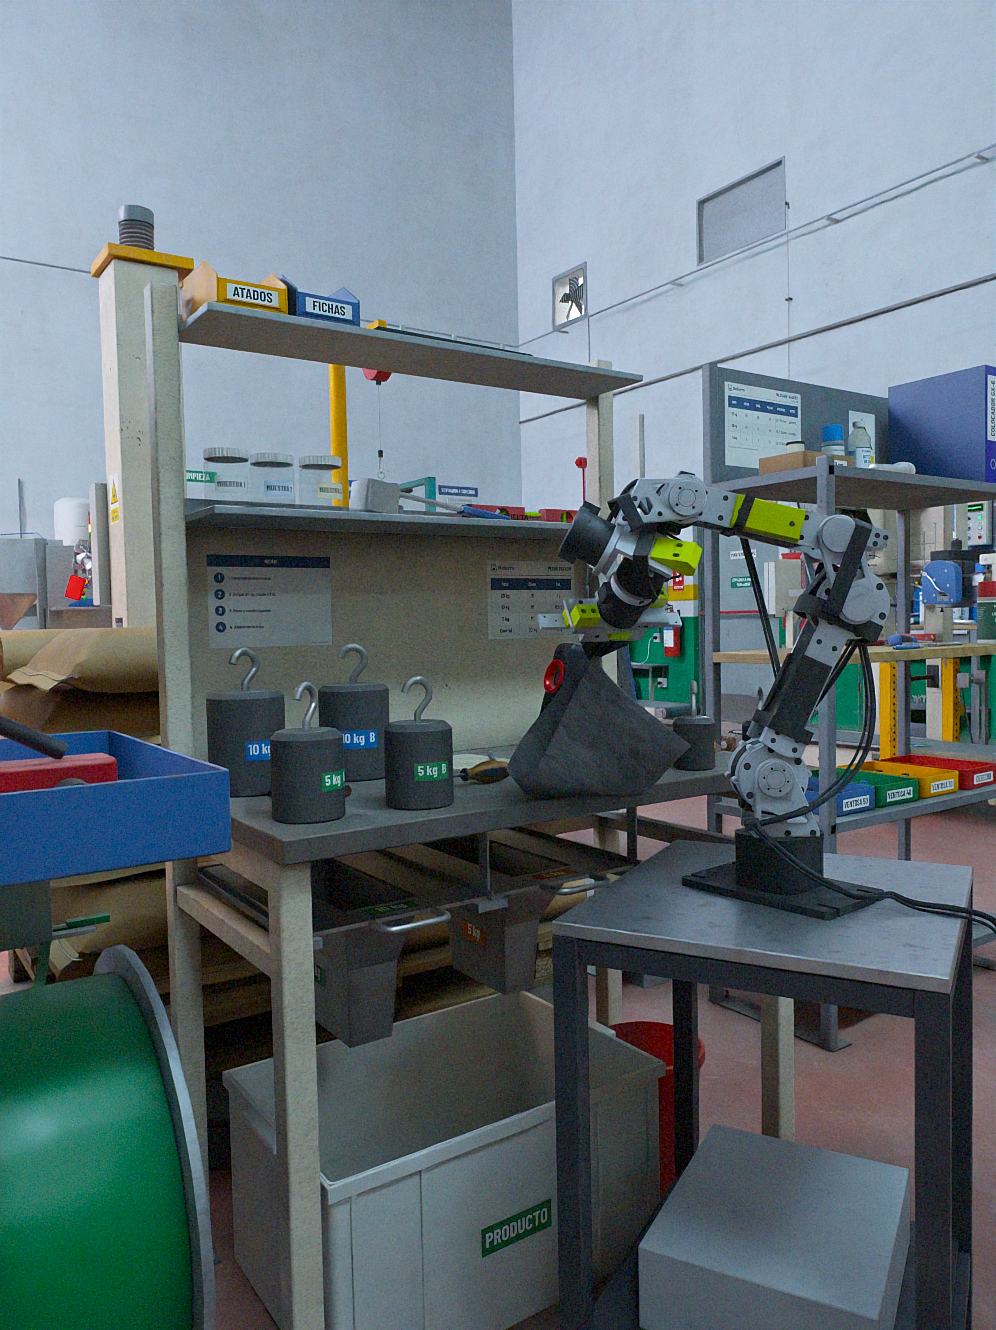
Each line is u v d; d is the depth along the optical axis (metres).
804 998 0.969
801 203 7.935
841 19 7.557
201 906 1.366
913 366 7.187
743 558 8.761
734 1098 1.992
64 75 8.425
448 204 10.633
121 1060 0.865
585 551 1.162
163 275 3.377
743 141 8.398
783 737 1.151
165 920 1.911
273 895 1.120
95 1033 0.882
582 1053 1.102
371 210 10.111
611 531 1.159
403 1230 1.254
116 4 8.649
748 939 1.022
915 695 7.103
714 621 2.429
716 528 1.198
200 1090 1.495
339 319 1.458
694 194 8.889
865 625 1.148
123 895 1.897
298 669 1.615
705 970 1.017
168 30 8.908
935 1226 0.920
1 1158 0.774
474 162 10.808
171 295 1.439
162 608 1.446
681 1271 1.118
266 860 1.148
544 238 10.735
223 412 9.288
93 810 0.751
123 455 3.318
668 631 9.178
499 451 11.099
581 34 10.079
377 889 1.416
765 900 1.138
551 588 1.908
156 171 8.881
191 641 1.513
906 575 2.885
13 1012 0.897
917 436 2.720
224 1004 1.983
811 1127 1.873
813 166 7.825
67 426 8.512
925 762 2.802
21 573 5.734
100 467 8.675
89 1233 0.779
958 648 2.440
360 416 10.102
